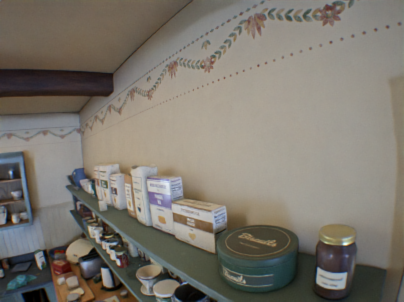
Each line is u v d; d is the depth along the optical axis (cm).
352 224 40.6
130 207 98.5
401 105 31.1
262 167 59.3
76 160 244.4
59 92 122.6
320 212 46.8
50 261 198.9
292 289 36.8
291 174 52.5
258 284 37.8
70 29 79.0
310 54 44.6
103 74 137.8
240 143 64.7
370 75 35.0
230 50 63.2
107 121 158.7
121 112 134.7
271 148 56.5
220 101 69.1
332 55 40.6
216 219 57.3
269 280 37.5
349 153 40.7
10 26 63.7
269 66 53.8
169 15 82.5
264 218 60.0
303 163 49.7
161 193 75.8
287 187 53.7
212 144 74.0
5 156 167.3
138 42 103.7
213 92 71.1
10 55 84.9
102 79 137.4
